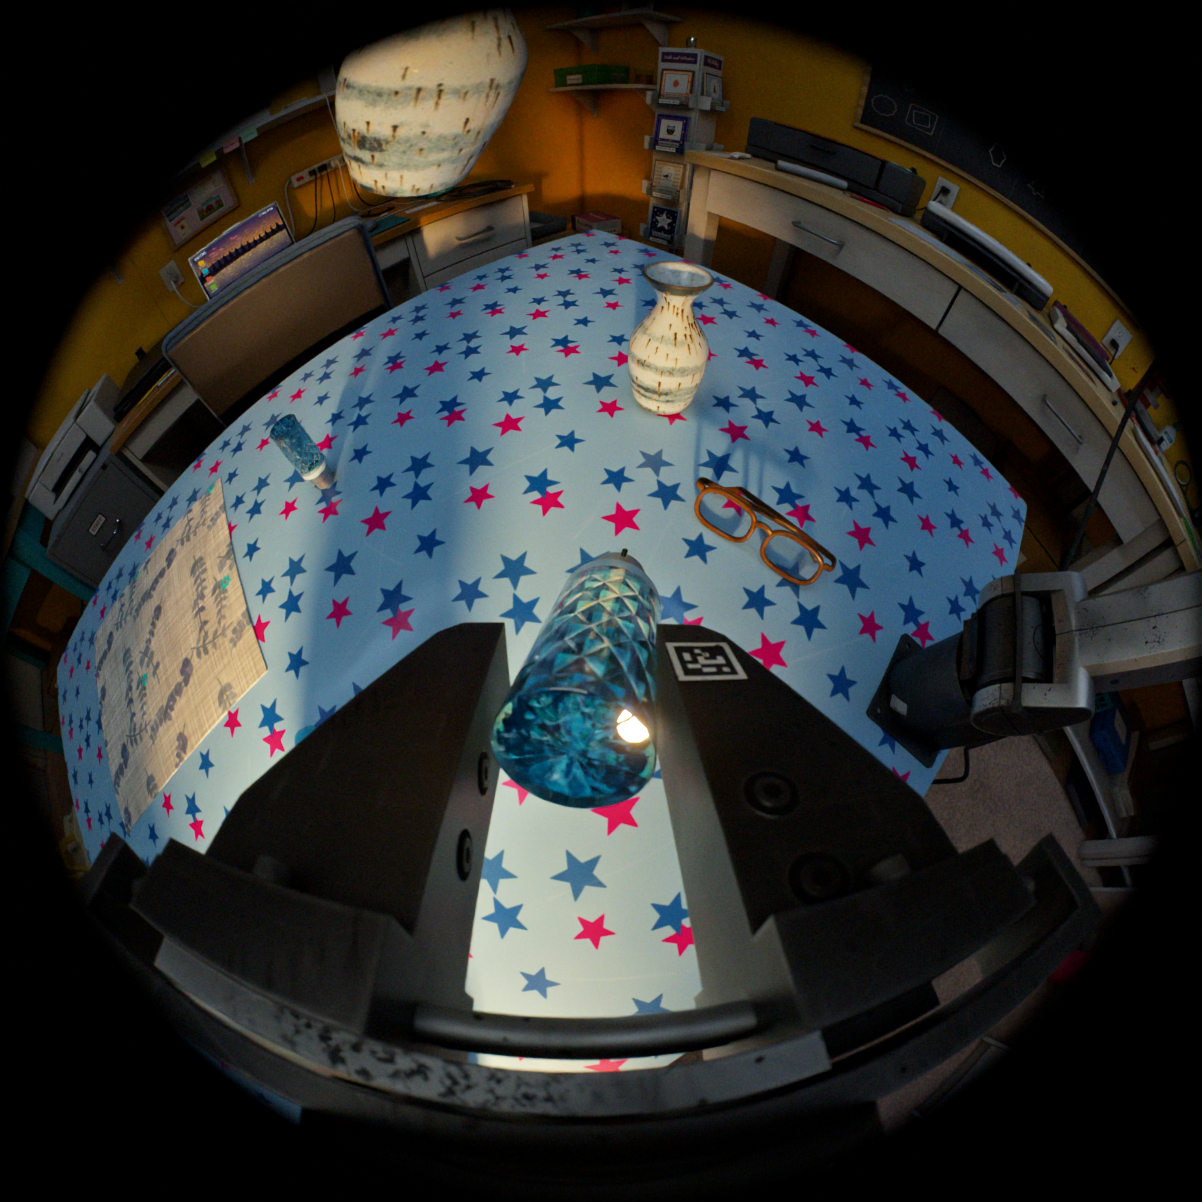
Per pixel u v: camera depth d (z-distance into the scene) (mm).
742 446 390
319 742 55
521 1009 206
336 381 449
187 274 582
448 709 66
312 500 370
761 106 604
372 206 902
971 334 473
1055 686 133
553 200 1405
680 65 440
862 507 366
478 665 78
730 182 593
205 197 396
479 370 438
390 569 338
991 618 192
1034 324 339
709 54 381
